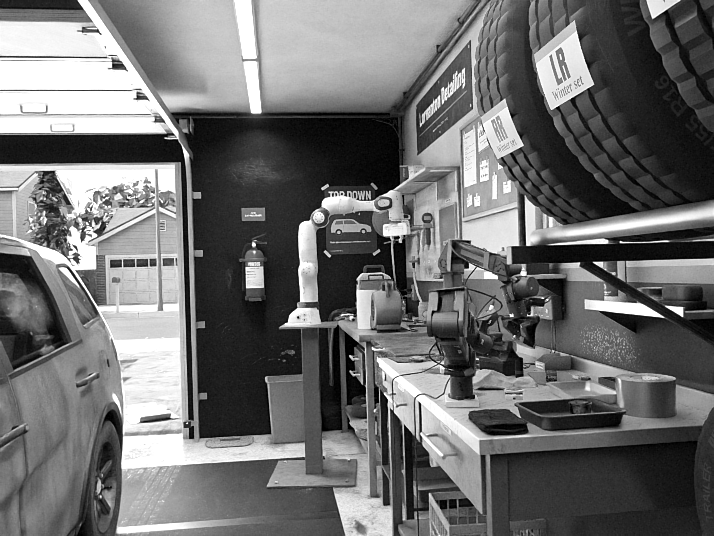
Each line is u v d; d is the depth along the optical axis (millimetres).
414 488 2936
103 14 2436
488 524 1428
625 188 934
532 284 2016
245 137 5053
